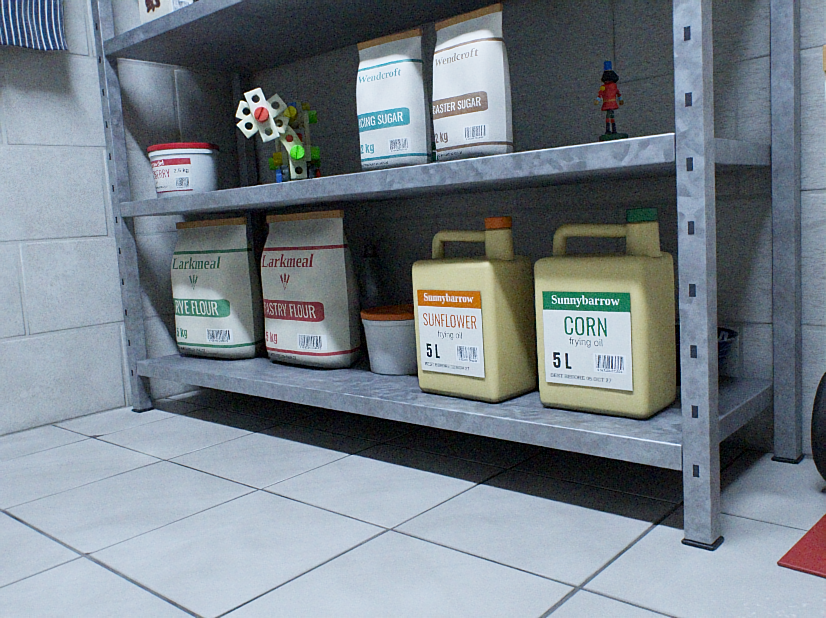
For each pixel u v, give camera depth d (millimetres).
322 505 1168
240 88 2061
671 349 1111
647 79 1352
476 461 1336
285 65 1986
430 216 1724
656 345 1067
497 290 1190
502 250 1210
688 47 880
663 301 1082
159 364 1784
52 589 940
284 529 1084
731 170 1262
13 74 1703
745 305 1286
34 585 954
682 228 911
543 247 1536
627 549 958
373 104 1311
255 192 1455
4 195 1695
